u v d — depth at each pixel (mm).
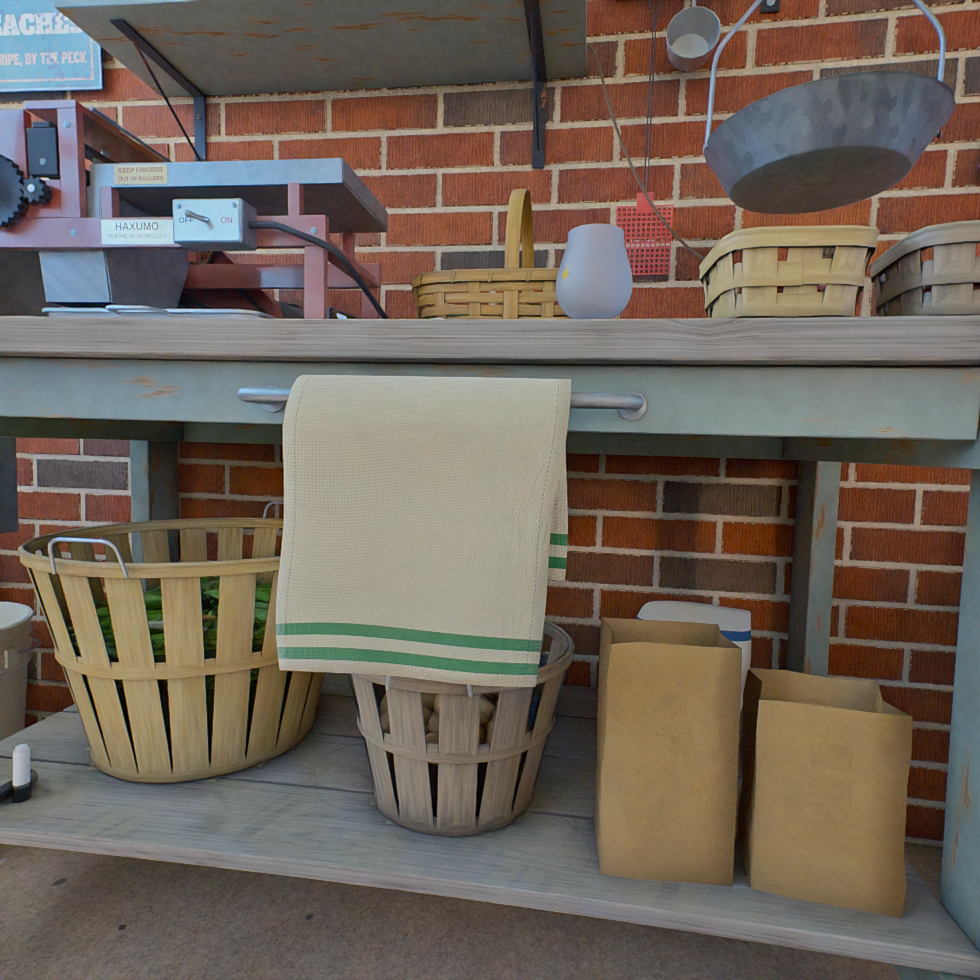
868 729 613
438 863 667
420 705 663
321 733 956
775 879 640
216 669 773
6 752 882
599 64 1052
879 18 1036
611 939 874
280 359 620
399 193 1169
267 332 597
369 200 876
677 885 646
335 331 587
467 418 519
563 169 1123
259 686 815
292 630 559
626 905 617
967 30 1018
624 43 1095
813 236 529
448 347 572
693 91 1082
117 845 696
